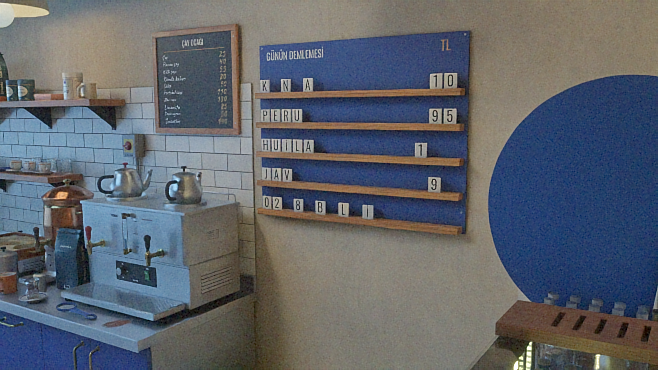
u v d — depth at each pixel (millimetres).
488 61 1976
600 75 1803
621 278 1837
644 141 1761
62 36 3111
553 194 1915
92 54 3002
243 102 2520
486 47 1974
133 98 2869
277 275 2542
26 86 3124
